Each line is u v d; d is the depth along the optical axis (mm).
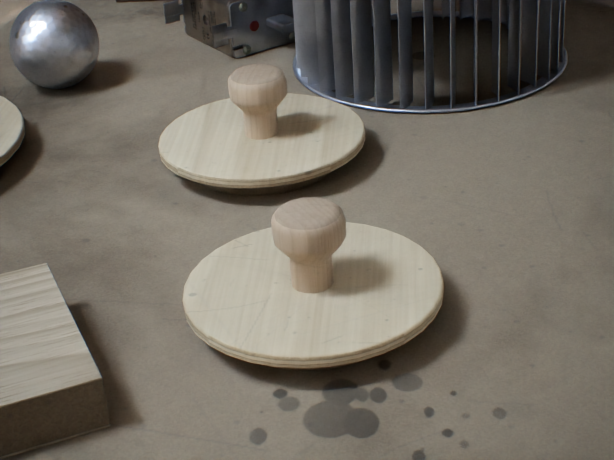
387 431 360
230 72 614
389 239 432
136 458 356
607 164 501
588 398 368
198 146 509
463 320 408
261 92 496
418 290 402
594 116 542
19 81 621
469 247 450
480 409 366
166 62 632
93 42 595
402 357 392
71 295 438
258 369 391
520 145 521
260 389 382
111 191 507
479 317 409
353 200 487
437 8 678
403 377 383
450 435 357
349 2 555
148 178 516
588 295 417
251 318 393
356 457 351
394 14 668
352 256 423
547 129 534
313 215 394
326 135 511
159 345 407
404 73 551
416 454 350
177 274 446
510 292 422
